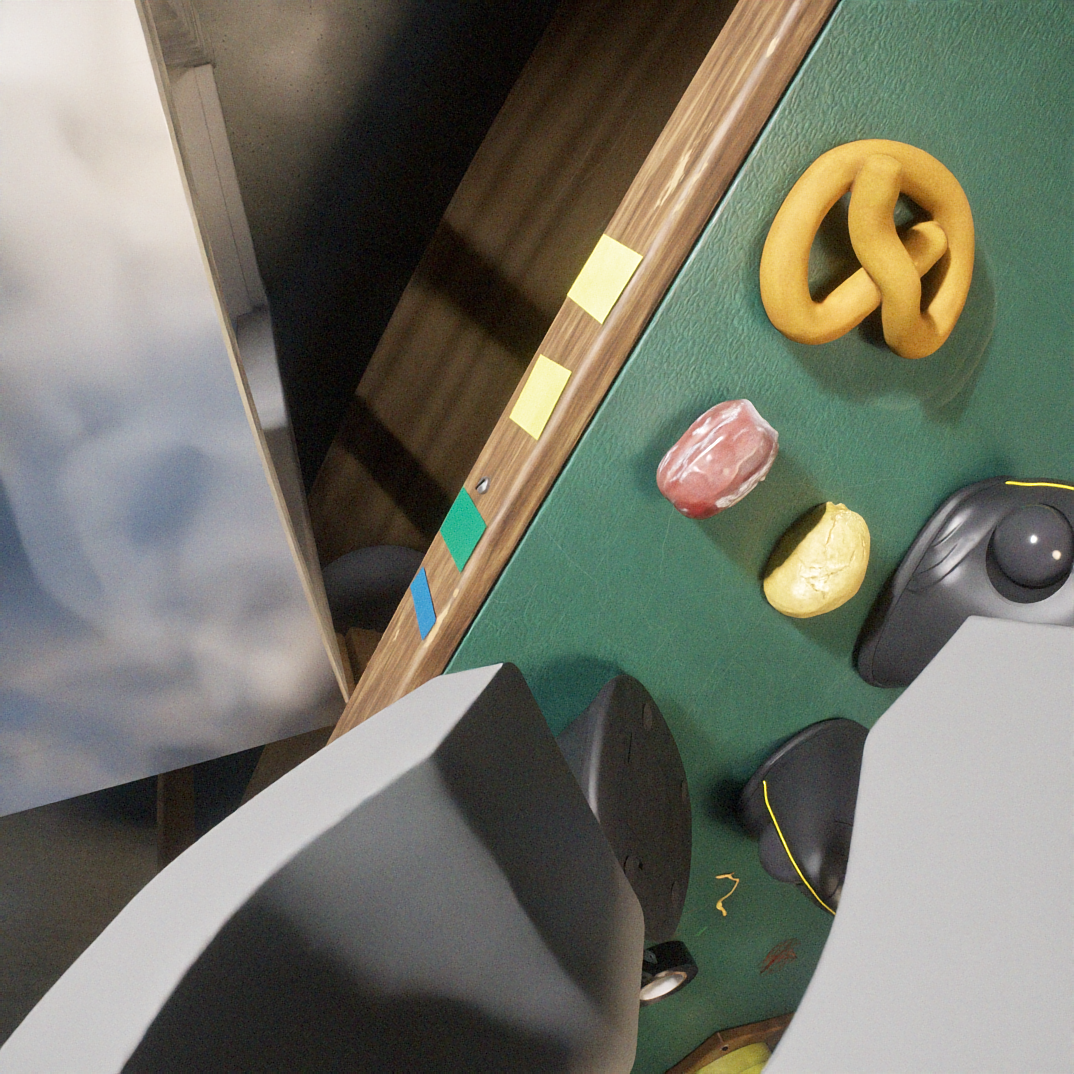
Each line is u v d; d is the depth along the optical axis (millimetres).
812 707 347
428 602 248
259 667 287
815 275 217
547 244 818
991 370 267
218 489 242
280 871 64
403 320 812
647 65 736
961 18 183
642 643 278
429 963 77
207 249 210
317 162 796
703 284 206
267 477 247
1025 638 62
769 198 197
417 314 814
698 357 219
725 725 328
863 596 313
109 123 173
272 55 714
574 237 824
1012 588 274
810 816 310
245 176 777
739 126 183
